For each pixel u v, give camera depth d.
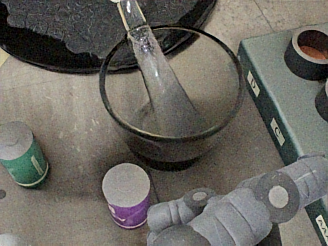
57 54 0.425
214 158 0.368
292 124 0.342
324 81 0.367
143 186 0.289
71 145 0.372
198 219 0.121
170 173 0.360
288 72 0.371
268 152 0.373
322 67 0.352
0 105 0.393
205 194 0.167
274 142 0.371
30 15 0.455
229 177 0.359
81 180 0.354
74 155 0.367
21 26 0.446
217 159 0.368
